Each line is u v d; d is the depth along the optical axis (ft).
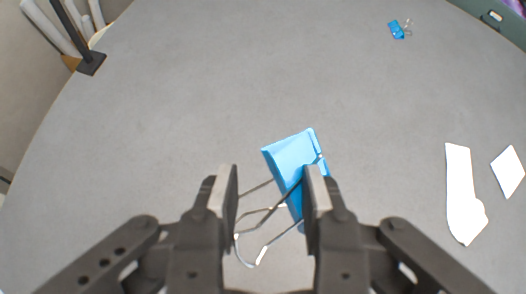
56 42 3.591
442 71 1.862
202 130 1.658
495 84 1.849
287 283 1.337
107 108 1.728
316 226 0.329
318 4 2.095
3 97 3.178
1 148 3.407
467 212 1.413
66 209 1.463
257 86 1.773
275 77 1.800
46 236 1.389
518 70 1.951
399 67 1.855
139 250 0.264
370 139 1.636
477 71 1.890
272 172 0.473
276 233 1.437
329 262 0.220
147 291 0.280
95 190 1.514
